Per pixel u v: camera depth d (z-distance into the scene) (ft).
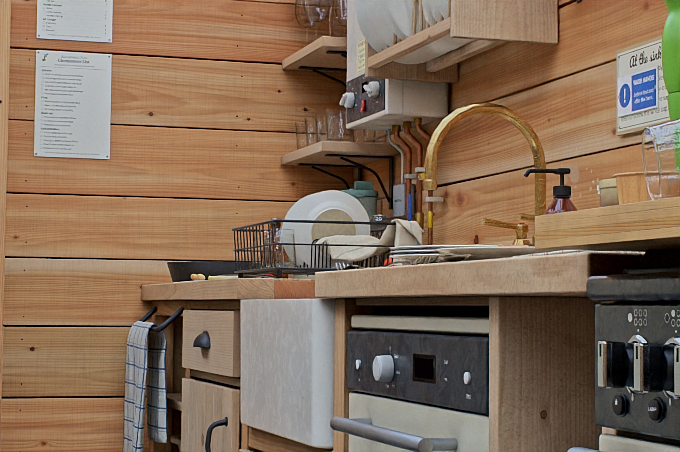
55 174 13.538
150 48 13.868
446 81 11.802
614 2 9.360
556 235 4.888
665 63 6.274
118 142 13.726
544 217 4.982
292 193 14.197
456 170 11.843
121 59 13.777
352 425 7.311
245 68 14.126
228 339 10.406
